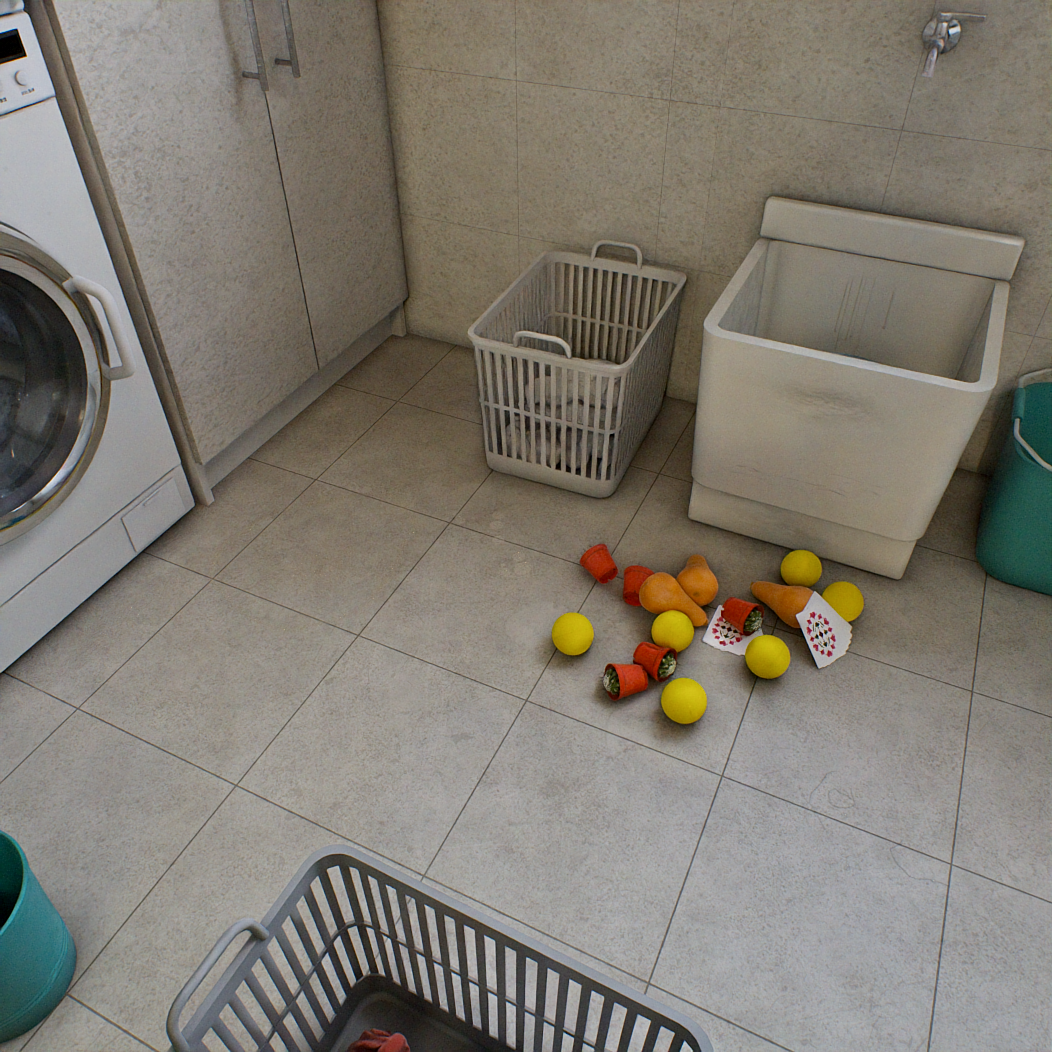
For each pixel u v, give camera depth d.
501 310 1.611
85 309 1.214
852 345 1.600
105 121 1.184
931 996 0.980
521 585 1.470
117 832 1.139
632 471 1.698
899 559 1.436
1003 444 1.627
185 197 1.348
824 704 1.282
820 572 1.427
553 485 1.658
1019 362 1.523
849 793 1.172
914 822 1.139
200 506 1.631
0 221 1.115
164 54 1.238
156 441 1.471
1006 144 1.332
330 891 0.834
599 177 1.653
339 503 1.634
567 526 1.580
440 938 0.816
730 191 1.561
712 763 1.209
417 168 1.816
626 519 1.593
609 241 1.701
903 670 1.327
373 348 2.049
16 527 1.212
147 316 1.367
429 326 2.067
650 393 1.689
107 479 1.397
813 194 1.502
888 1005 0.973
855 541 1.452
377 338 2.052
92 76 1.147
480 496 1.646
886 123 1.386
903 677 1.317
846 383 1.255
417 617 1.418
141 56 1.205
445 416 1.844
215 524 1.593
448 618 1.416
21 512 1.217
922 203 1.435
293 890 0.774
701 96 1.484
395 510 1.618
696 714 1.222
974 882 1.078
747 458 1.419
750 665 1.298
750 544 1.540
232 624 1.410
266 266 1.561
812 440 1.342
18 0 1.052
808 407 1.308
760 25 1.379
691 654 1.355
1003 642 1.367
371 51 1.654
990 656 1.346
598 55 1.516
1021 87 1.279
